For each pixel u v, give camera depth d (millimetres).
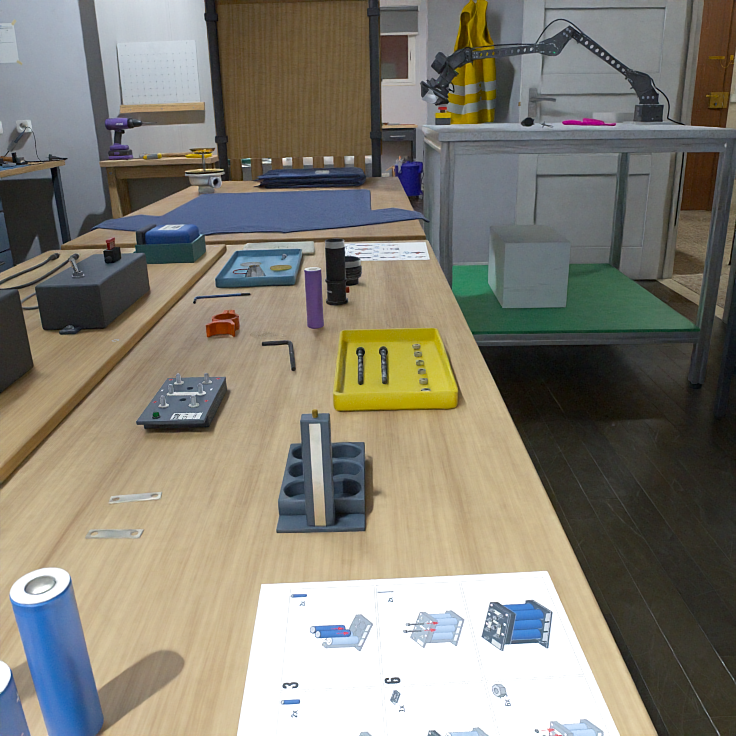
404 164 7670
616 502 1812
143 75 3820
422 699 280
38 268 1108
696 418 2280
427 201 3331
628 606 1432
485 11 3696
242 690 287
